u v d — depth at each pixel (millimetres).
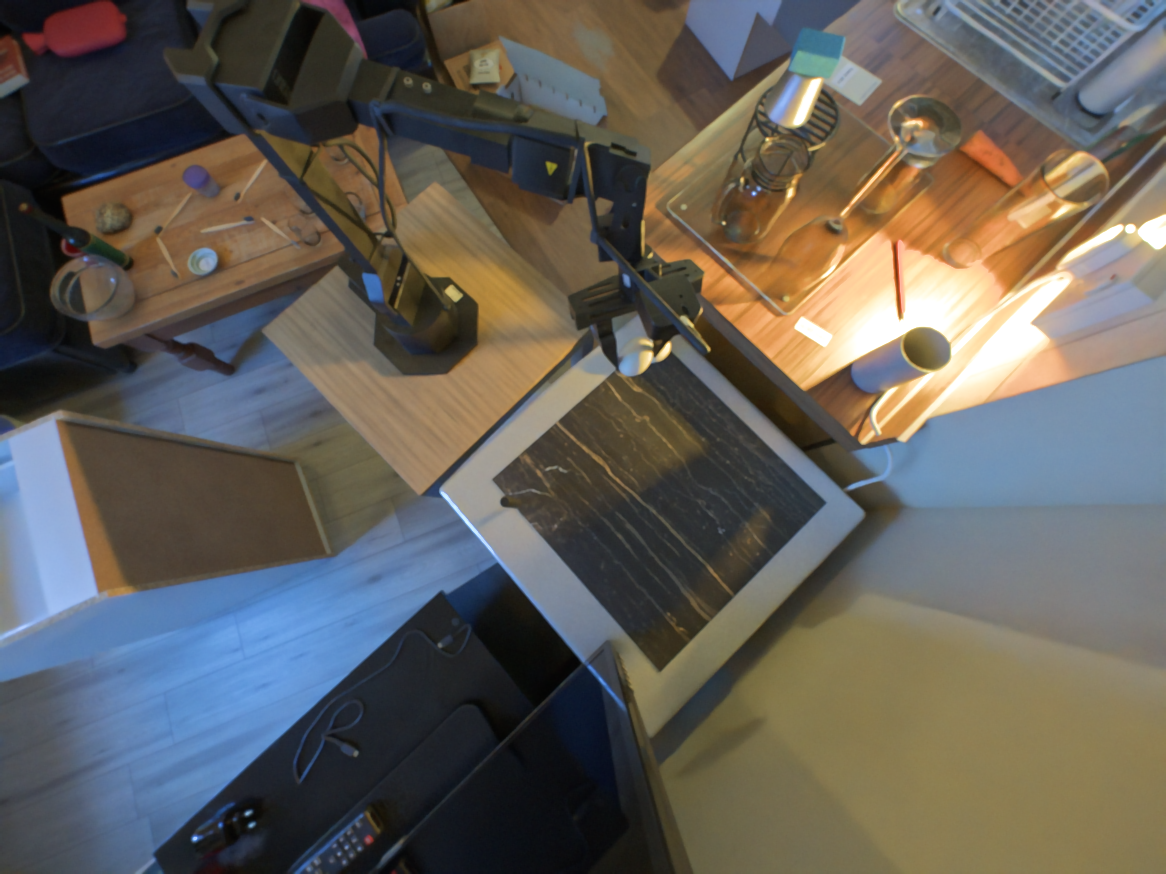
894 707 418
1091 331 407
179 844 610
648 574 622
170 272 1204
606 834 271
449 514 1476
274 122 285
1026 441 442
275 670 1388
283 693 1375
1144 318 363
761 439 657
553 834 315
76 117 1322
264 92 272
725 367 808
